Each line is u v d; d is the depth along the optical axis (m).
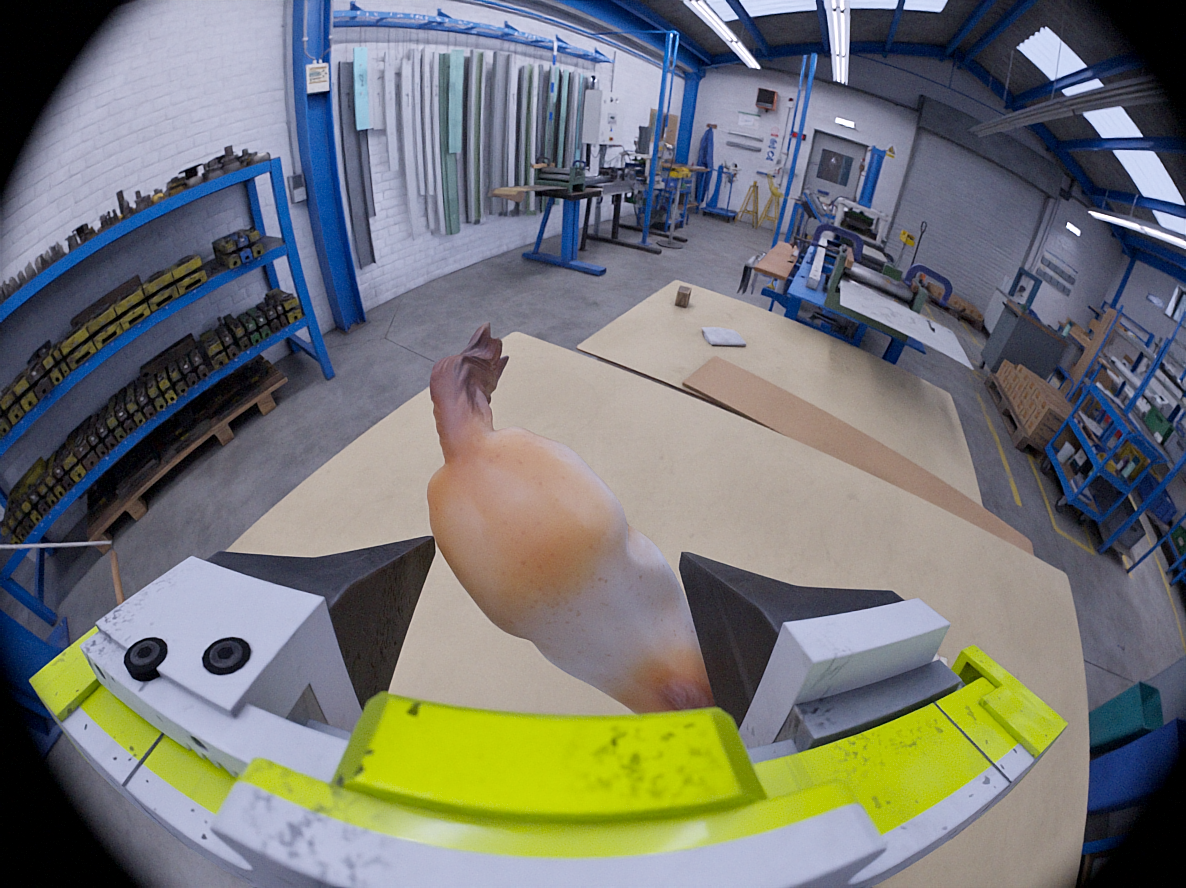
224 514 1.229
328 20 1.029
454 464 0.099
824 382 1.122
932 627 0.053
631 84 4.019
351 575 0.064
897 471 0.832
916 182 4.418
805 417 0.955
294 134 1.461
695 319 1.337
